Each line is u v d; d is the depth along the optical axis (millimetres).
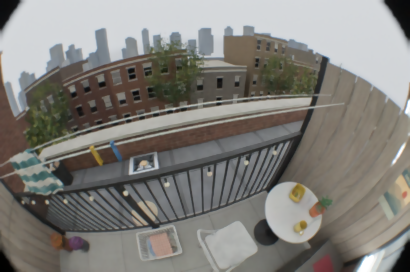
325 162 951
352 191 646
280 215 917
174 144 2552
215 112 2533
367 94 445
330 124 850
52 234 781
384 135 353
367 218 426
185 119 2354
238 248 948
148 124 2266
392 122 267
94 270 841
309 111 1048
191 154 2501
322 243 817
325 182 955
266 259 1112
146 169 1975
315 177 1079
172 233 1433
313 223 794
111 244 1204
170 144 2522
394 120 246
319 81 848
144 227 1377
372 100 414
